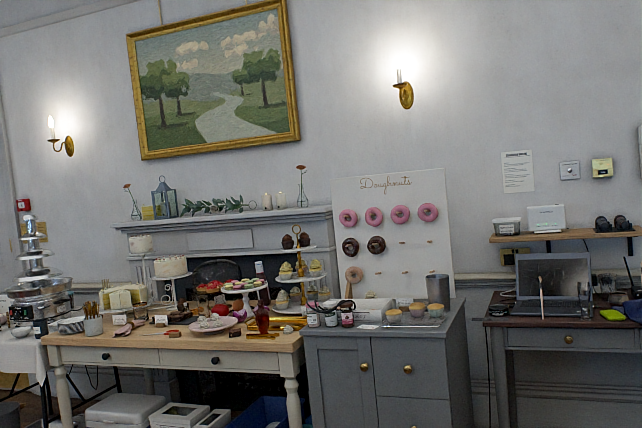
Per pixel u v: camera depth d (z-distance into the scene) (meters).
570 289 2.483
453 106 2.886
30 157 4.026
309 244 2.870
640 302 2.179
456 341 2.305
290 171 3.271
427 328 2.125
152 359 2.613
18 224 4.128
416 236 2.499
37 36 3.879
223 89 3.350
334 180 2.616
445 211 2.439
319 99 3.155
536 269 2.563
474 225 2.911
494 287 2.907
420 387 2.124
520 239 2.605
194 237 3.438
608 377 2.750
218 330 2.556
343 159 3.141
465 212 2.921
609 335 2.203
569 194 2.726
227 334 2.515
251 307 3.008
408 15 2.921
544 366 2.857
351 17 3.035
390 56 2.979
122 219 3.774
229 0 3.298
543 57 2.703
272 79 3.223
